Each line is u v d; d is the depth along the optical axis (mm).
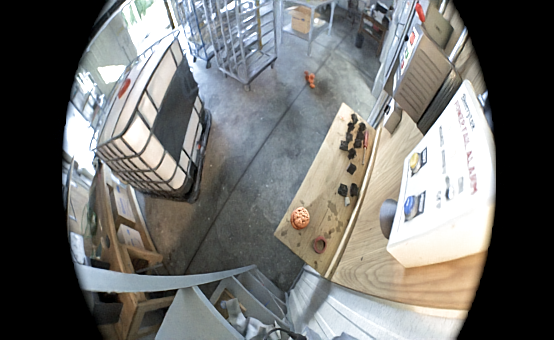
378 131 758
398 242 162
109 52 1605
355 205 662
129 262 694
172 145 1078
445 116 109
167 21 3843
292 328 556
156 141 888
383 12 2253
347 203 650
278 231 640
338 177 714
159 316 1028
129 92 705
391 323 158
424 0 137
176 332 242
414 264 146
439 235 84
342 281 424
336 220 650
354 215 610
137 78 769
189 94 1291
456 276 56
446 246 77
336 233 631
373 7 1884
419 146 185
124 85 716
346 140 770
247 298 595
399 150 414
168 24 3992
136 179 1117
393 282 191
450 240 70
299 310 717
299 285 1164
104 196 718
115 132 612
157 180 1127
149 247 1216
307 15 2024
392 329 145
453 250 68
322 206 672
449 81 118
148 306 635
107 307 282
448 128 99
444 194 90
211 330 262
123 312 419
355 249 466
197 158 1689
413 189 172
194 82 1358
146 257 1073
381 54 2509
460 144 71
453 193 74
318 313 509
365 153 756
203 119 1740
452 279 61
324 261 594
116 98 757
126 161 837
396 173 385
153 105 789
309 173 722
